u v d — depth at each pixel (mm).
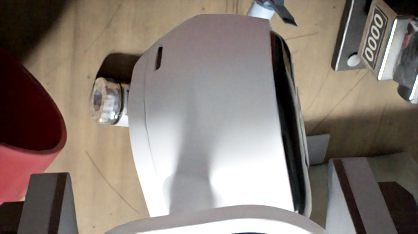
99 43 408
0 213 166
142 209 488
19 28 388
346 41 451
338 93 482
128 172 466
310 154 502
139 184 475
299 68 460
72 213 175
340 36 450
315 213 480
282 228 147
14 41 391
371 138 515
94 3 393
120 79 425
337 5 442
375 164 517
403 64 417
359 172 169
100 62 415
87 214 476
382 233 152
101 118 412
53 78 411
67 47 403
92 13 396
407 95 445
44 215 158
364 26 448
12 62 385
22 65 386
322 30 449
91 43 406
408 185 507
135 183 473
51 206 160
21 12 383
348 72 474
